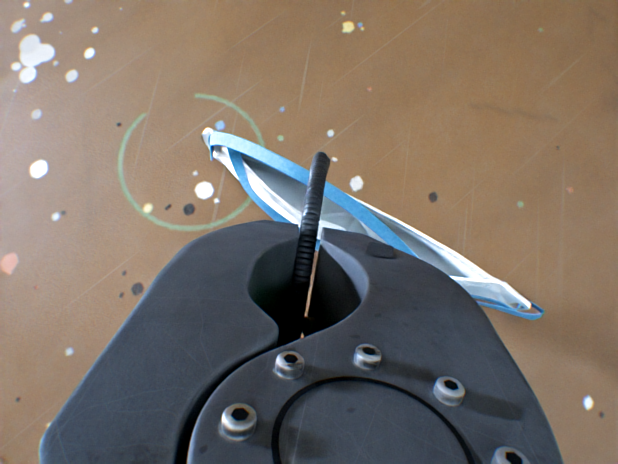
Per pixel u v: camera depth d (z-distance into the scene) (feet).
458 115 1.120
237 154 0.735
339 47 1.143
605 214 1.083
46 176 1.012
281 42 1.135
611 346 1.008
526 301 0.728
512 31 1.191
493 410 0.196
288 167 0.614
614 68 1.185
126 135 1.047
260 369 0.198
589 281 1.041
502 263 1.037
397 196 1.058
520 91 1.149
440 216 1.053
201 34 1.125
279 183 0.886
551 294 1.027
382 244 0.414
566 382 0.982
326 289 0.389
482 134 1.112
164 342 0.205
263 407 0.177
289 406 0.179
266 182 0.888
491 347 0.243
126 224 0.999
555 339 1.003
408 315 0.262
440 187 1.071
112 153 1.035
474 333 0.254
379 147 1.085
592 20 1.217
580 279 1.040
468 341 0.245
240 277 0.274
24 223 0.984
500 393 0.208
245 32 1.135
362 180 1.062
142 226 1.000
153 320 0.219
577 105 1.150
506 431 0.185
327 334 0.231
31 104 1.050
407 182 1.068
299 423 0.172
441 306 0.278
